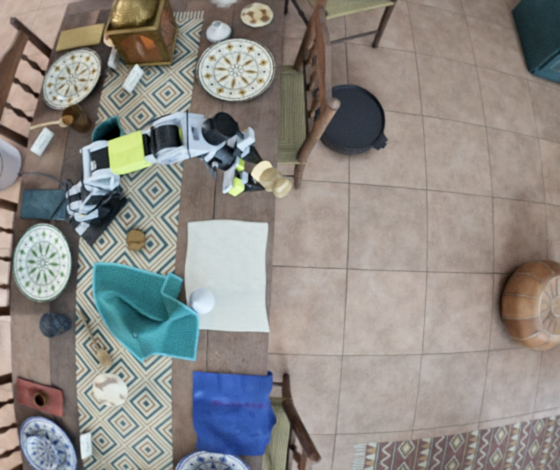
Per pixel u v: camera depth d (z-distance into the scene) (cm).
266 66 113.1
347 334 180.0
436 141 189.3
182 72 114.6
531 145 189.9
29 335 106.7
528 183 187.6
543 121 191.7
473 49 195.7
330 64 99.8
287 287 182.1
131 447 103.4
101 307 107.2
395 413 176.1
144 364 106.1
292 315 180.9
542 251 183.9
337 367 178.5
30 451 98.3
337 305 181.4
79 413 104.3
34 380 105.2
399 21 196.7
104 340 106.6
